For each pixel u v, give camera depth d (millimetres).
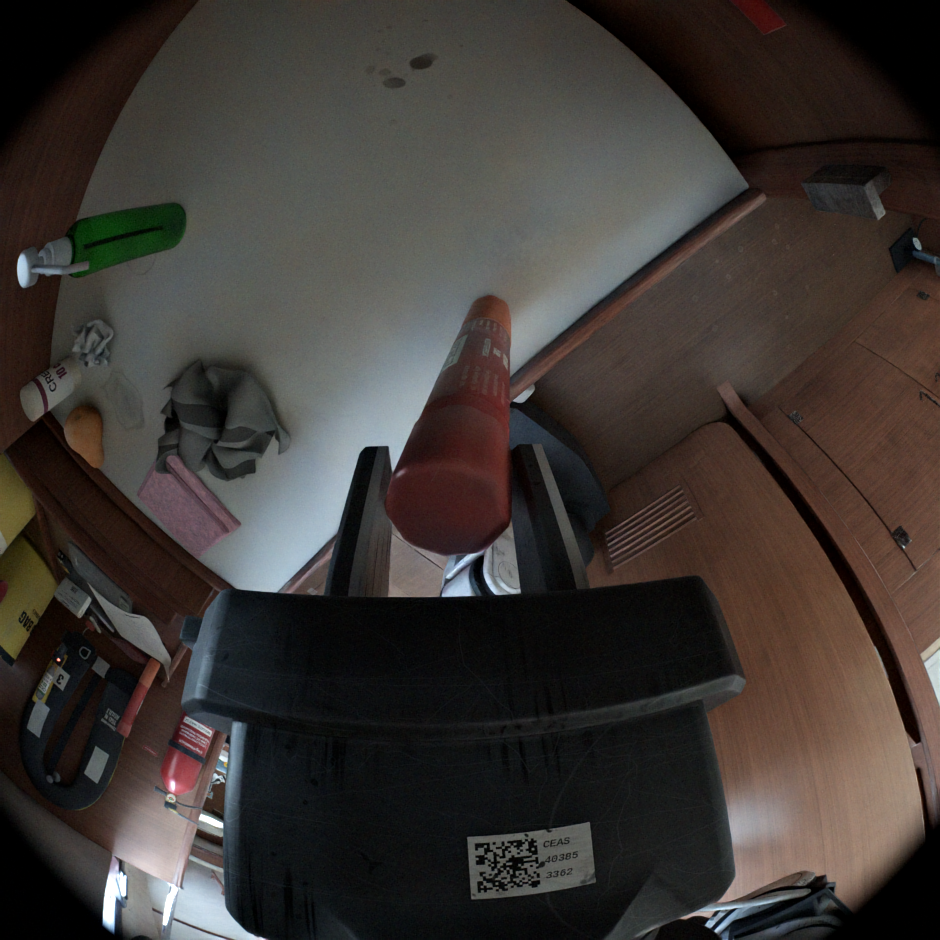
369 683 52
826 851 201
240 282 281
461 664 55
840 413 804
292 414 357
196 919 514
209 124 184
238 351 321
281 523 446
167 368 333
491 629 60
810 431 882
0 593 334
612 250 251
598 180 220
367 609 61
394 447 370
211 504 437
